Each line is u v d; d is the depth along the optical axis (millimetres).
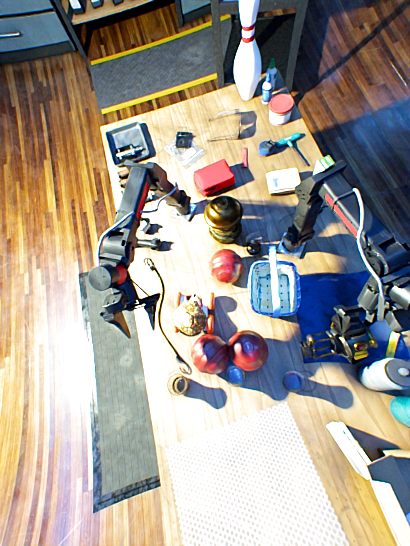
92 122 2840
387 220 2095
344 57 2689
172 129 1505
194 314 1041
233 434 975
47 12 2954
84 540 1682
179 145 1431
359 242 704
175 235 1278
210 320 1055
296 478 917
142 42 3145
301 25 2090
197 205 1320
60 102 2985
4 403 1984
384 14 2760
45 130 2873
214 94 1552
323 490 902
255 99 1501
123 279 816
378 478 734
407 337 1016
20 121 2949
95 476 1763
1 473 1848
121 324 857
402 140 2312
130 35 3201
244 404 1002
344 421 951
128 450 1778
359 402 965
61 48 3188
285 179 1282
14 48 3104
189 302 1073
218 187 1293
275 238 1210
